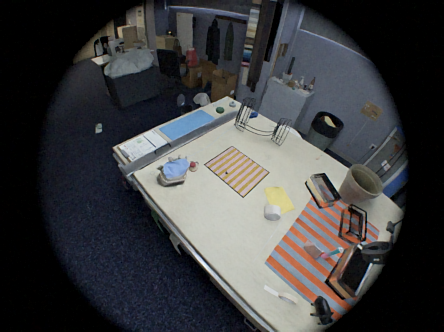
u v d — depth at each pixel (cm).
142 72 266.6
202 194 98.7
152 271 138.4
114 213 167.2
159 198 94.1
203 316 121.3
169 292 129.7
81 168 197.7
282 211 96.5
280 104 254.8
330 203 96.6
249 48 233.1
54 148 213.7
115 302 117.8
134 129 254.9
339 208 101.7
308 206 100.5
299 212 97.6
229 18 266.4
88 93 319.4
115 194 181.2
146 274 136.1
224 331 115.5
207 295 131.6
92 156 212.1
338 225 93.8
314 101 252.9
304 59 228.5
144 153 114.0
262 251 81.4
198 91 355.1
